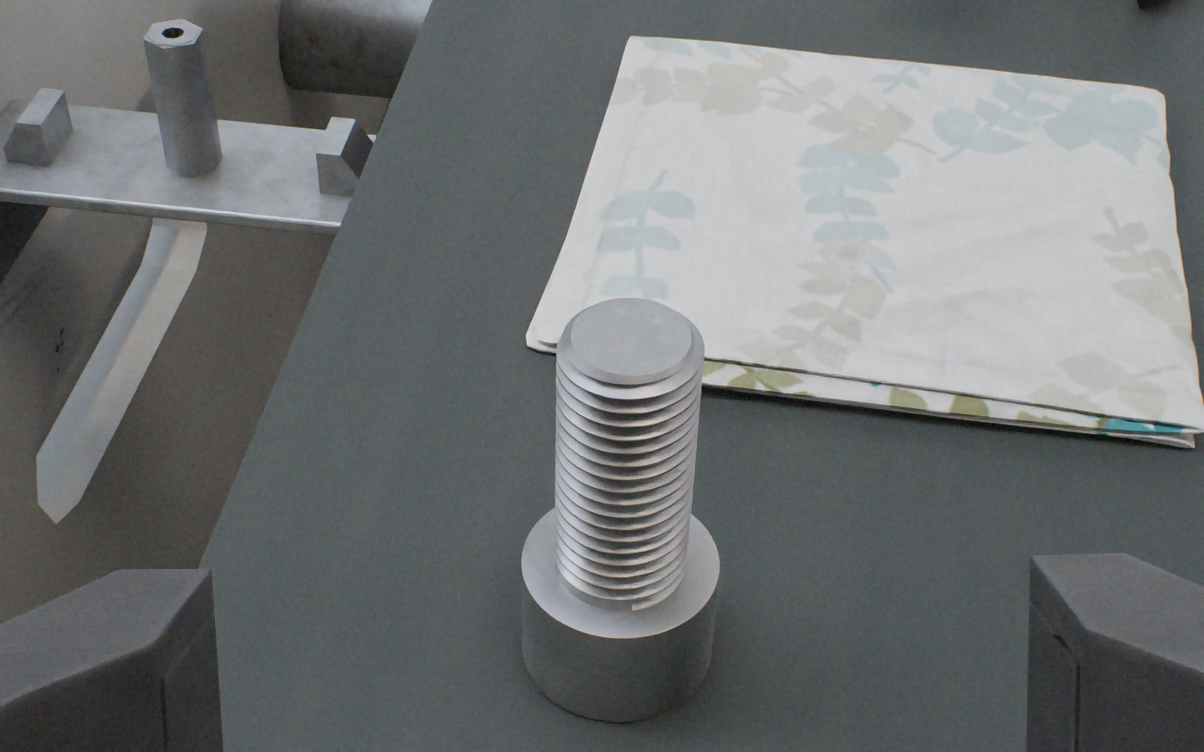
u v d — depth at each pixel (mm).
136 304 601
